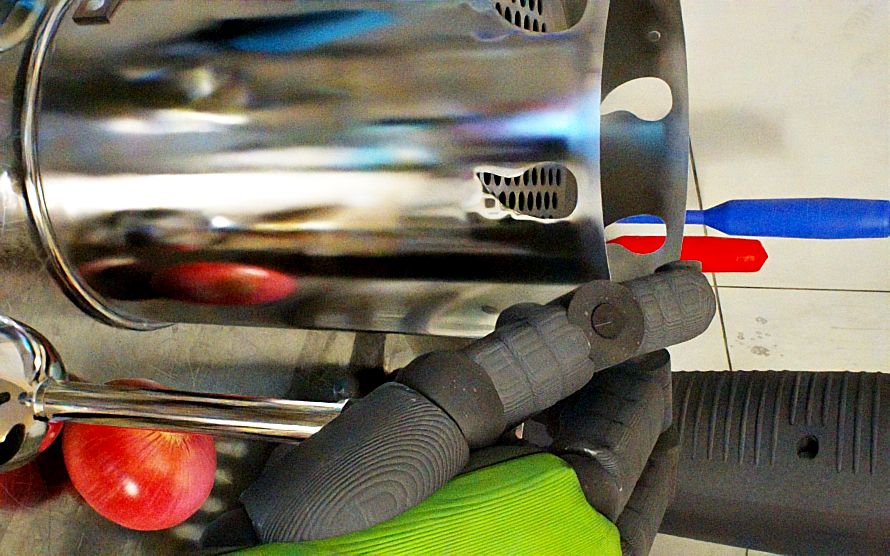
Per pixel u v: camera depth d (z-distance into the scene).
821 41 0.742
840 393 0.333
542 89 0.415
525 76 0.418
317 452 0.200
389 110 0.437
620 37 0.560
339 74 0.447
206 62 0.471
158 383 0.545
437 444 0.203
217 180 0.470
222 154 0.466
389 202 0.444
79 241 0.510
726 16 0.744
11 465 0.461
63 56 0.501
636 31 0.555
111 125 0.485
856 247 0.895
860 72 0.754
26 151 0.497
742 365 1.066
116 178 0.488
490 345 0.219
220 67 0.468
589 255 0.425
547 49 0.417
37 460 0.515
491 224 0.432
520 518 0.198
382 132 0.439
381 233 0.452
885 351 0.993
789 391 0.339
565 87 0.412
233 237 0.478
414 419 0.205
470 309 0.467
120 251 0.505
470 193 0.430
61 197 0.502
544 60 0.416
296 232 0.466
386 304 0.480
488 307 0.461
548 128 0.414
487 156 0.424
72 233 0.509
